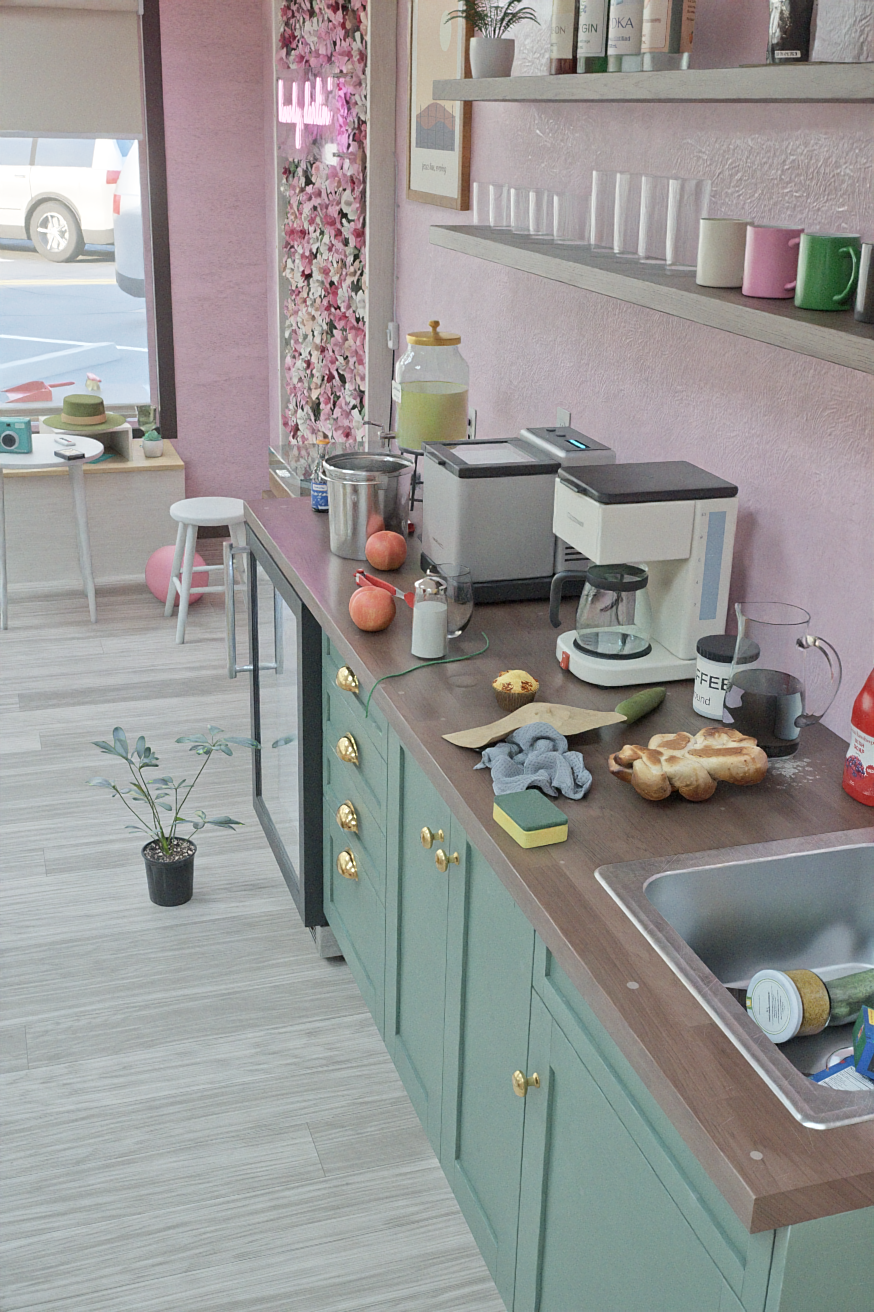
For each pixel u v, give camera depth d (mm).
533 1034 1838
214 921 3303
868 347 1652
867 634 2049
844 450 2063
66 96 5460
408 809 2357
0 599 5053
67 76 5437
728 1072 1375
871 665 2047
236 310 5935
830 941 1843
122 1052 2837
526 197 3135
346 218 4541
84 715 4398
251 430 6134
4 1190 2469
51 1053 2829
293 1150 2583
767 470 2271
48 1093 2714
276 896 3415
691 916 1761
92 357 10330
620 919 1632
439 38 3536
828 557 2127
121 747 3246
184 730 4311
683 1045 1413
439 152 3615
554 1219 1848
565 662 2337
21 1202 2443
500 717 2172
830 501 2109
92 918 3302
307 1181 2509
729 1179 1256
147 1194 2469
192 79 5569
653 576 2371
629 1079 1572
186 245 5782
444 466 2614
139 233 11789
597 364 2856
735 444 2360
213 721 4380
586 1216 1736
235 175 5745
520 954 1859
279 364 5461
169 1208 2439
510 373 3325
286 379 5489
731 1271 1357
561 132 2924
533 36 3019
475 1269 2327
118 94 5514
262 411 6120
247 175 5759
